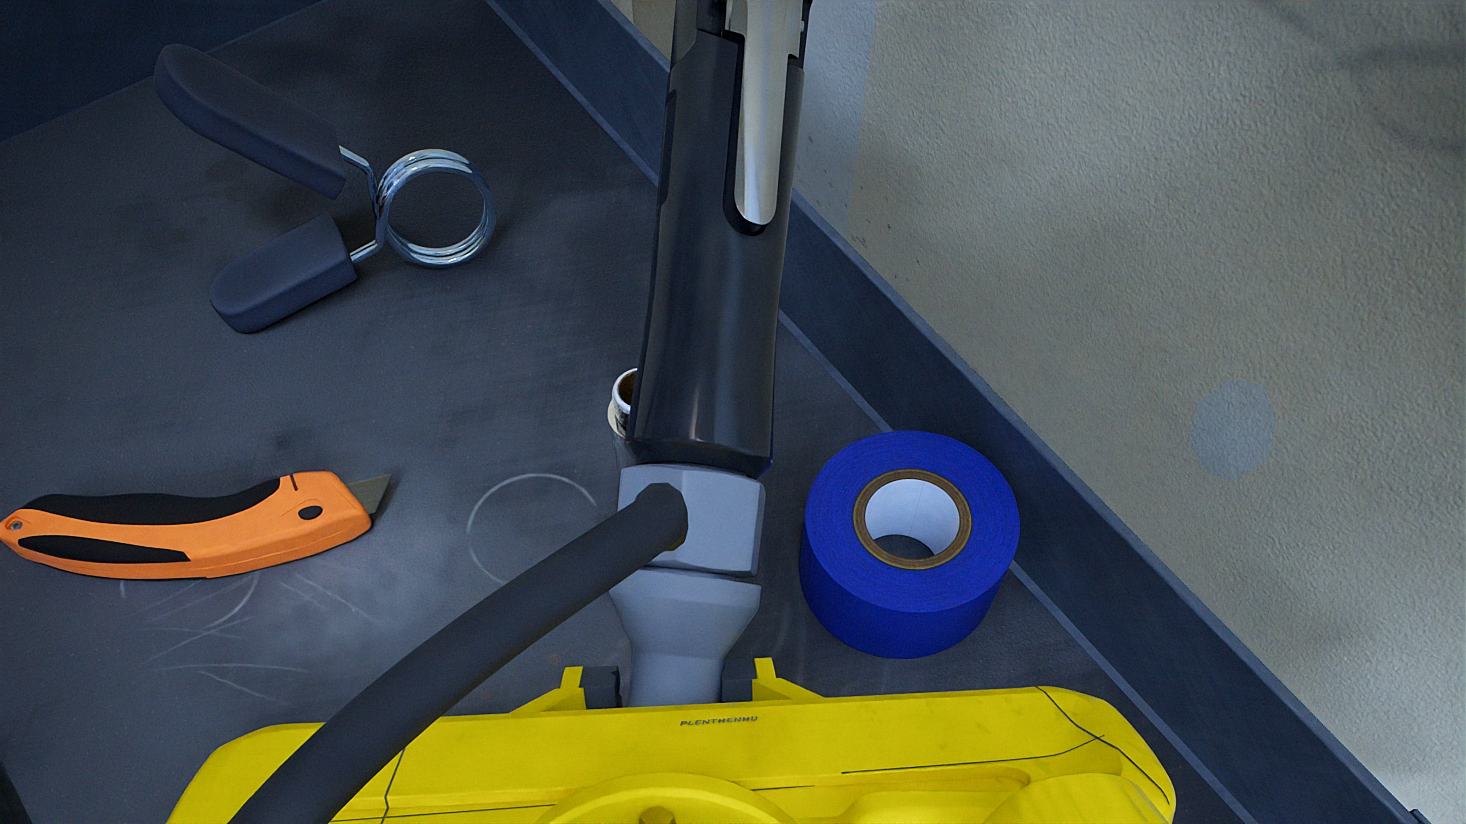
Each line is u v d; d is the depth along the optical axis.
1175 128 0.441
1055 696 0.216
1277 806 0.392
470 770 0.198
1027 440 0.396
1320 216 0.409
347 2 0.573
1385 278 0.401
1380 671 0.513
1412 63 0.353
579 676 0.259
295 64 0.556
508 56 0.557
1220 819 0.407
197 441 0.473
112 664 0.435
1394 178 0.378
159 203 0.523
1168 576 0.374
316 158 0.420
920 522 0.439
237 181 0.528
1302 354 0.451
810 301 0.472
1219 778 0.414
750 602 0.245
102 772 0.418
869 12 0.553
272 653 0.436
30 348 0.492
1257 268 0.446
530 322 0.495
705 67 0.215
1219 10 0.397
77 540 0.431
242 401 0.481
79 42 0.527
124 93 0.550
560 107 0.544
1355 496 0.468
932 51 0.532
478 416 0.477
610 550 0.090
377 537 0.455
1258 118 0.408
